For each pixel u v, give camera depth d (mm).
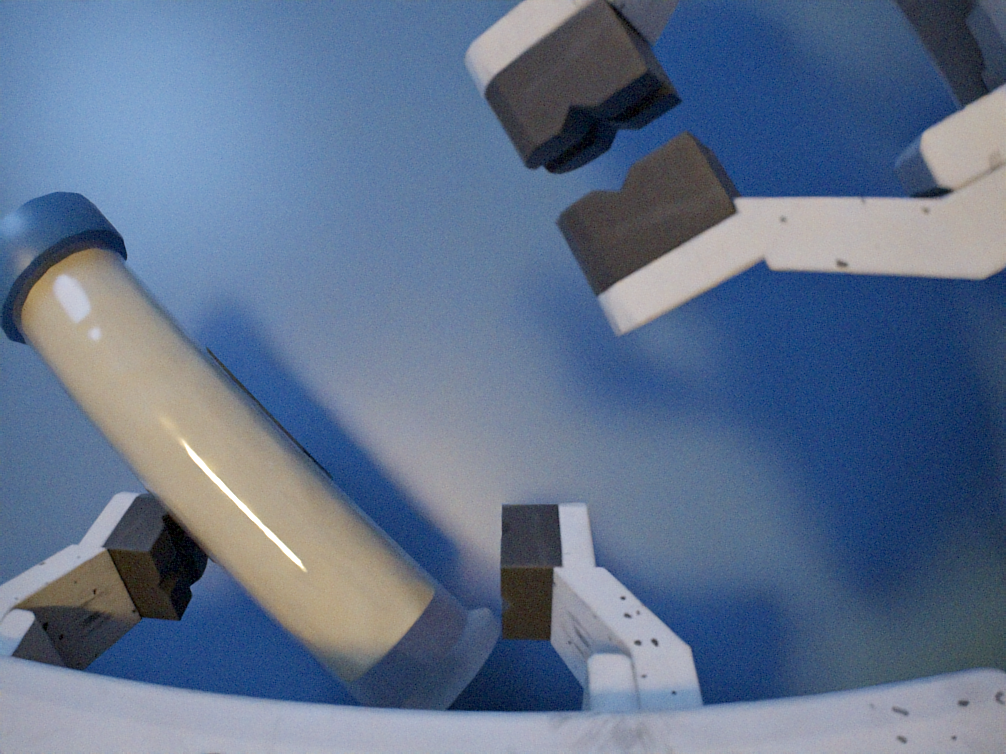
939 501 175
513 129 69
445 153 194
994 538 173
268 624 163
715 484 175
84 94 197
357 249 187
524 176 193
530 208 191
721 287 187
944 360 185
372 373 179
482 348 181
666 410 179
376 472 173
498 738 63
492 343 182
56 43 203
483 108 198
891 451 178
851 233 55
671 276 64
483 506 172
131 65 200
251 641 161
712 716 64
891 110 205
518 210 191
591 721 65
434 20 206
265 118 196
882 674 163
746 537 172
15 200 188
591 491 173
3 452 170
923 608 168
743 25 210
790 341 184
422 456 174
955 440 179
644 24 70
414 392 178
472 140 196
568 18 63
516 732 64
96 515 167
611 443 176
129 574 102
